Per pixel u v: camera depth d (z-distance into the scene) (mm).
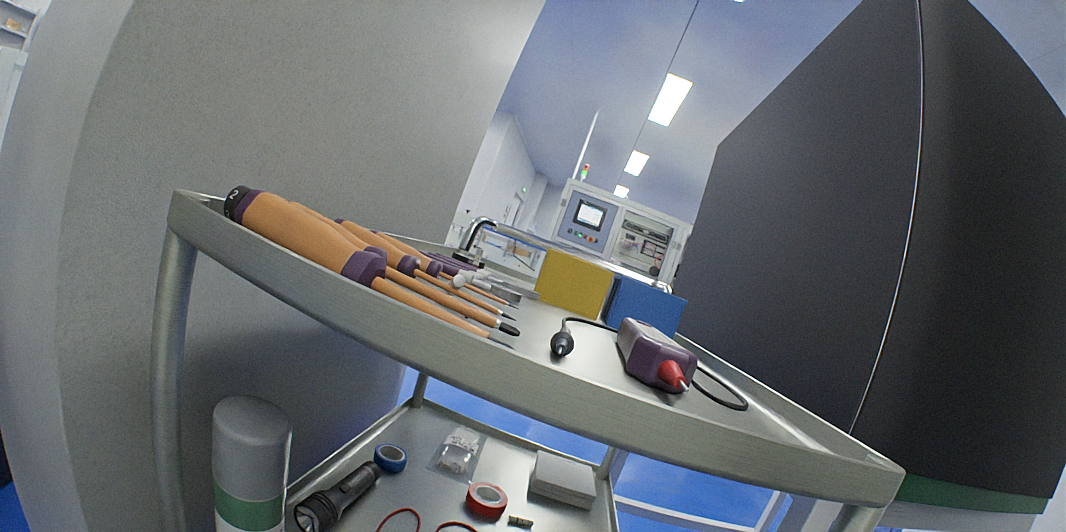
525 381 142
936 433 280
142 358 168
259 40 195
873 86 378
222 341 258
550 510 586
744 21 2261
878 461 148
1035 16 683
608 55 3481
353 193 406
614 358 325
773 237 608
